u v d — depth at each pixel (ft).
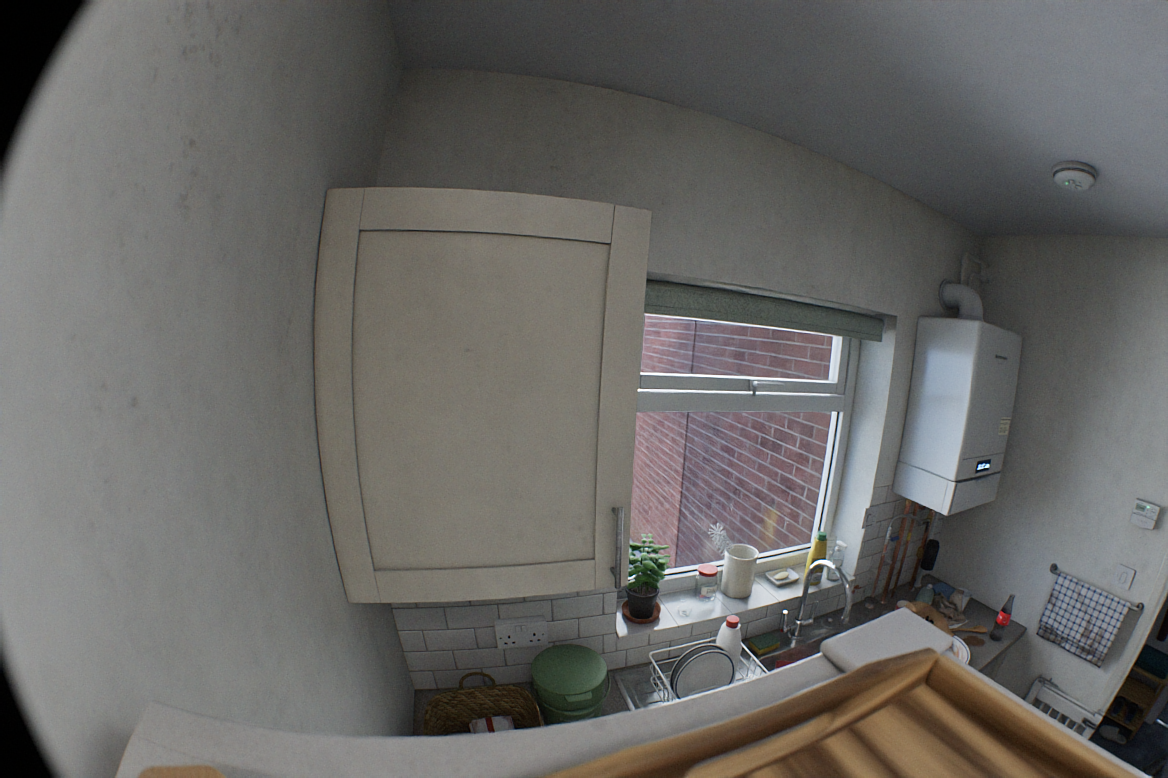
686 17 2.059
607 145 3.176
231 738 0.356
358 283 1.844
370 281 1.872
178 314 0.648
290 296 1.440
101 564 0.289
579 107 3.002
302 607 1.422
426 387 2.117
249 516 1.083
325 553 1.838
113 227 0.302
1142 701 4.270
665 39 2.322
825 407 5.415
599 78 2.874
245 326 1.067
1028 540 4.922
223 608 0.793
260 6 0.499
